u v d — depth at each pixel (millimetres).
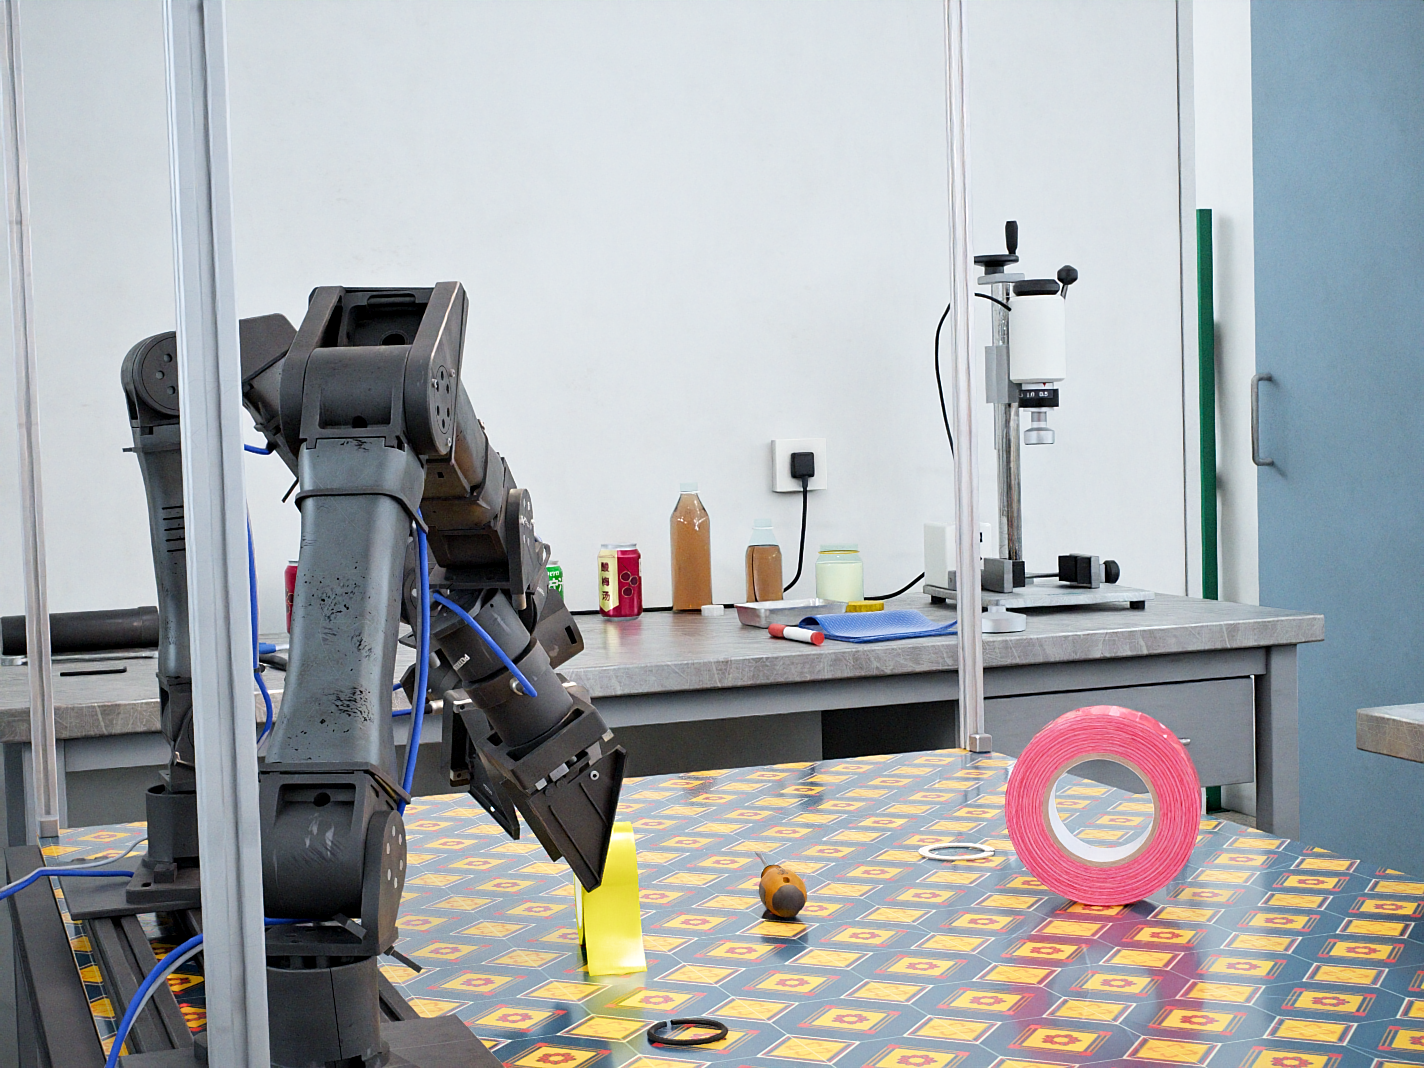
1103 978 1415
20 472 2002
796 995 1396
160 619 1642
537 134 3448
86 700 2548
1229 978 1406
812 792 2122
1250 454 5674
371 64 3353
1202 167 5817
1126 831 1888
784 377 3611
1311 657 5048
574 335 3484
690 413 3558
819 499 3643
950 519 3728
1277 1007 1336
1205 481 5770
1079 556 3348
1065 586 3379
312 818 1115
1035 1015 1335
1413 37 4625
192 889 1559
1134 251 3827
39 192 3195
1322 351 4956
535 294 3459
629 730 3547
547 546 1534
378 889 1103
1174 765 1595
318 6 3321
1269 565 5177
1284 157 5047
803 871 1765
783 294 3604
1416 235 4647
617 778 1492
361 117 3351
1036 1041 1281
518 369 3455
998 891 1673
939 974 1437
